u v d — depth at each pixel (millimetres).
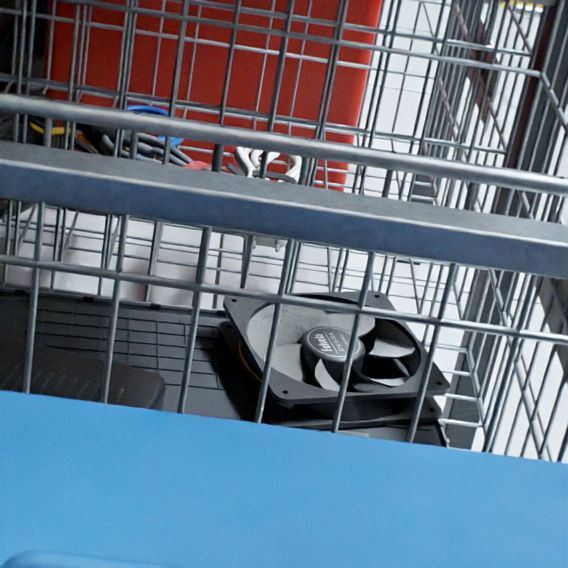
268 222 529
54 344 879
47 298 926
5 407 442
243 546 400
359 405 843
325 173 1266
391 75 1985
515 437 1185
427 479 444
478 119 932
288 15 900
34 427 435
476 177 552
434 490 439
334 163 1477
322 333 894
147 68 1428
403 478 443
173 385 860
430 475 446
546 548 422
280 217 527
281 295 582
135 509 407
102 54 1421
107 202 525
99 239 1392
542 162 876
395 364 930
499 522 430
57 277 1305
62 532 392
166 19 1402
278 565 395
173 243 1101
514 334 589
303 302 583
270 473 433
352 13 1397
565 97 930
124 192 523
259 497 422
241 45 1415
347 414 845
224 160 1477
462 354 1038
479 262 536
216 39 1412
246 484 426
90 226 1410
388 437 850
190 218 528
